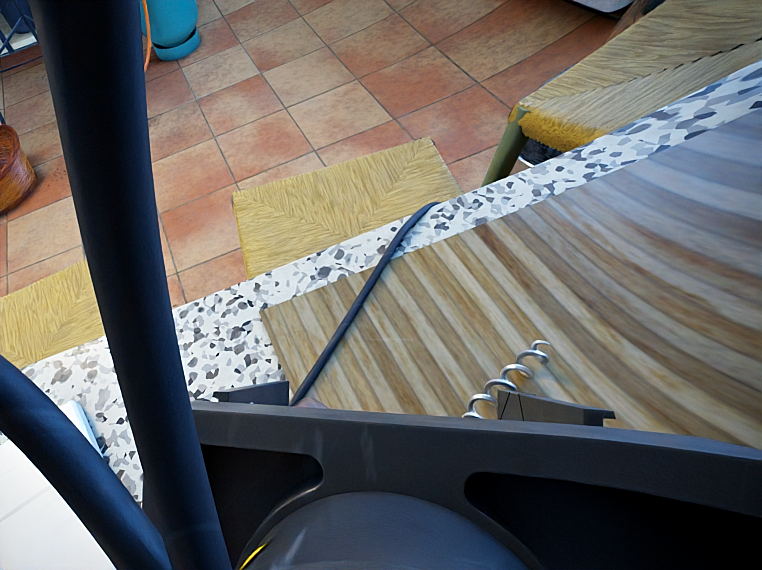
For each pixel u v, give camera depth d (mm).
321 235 593
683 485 65
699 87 559
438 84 1672
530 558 69
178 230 1608
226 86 1997
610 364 175
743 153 208
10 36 2012
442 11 1871
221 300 236
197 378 216
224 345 222
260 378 208
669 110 228
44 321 629
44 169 2004
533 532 80
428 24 1859
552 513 80
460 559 52
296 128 1737
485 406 177
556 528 79
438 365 190
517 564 63
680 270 188
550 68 1561
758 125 213
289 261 579
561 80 617
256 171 1667
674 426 162
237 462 99
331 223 599
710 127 219
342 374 198
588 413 95
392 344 200
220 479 101
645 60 597
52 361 242
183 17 2067
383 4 2010
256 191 656
